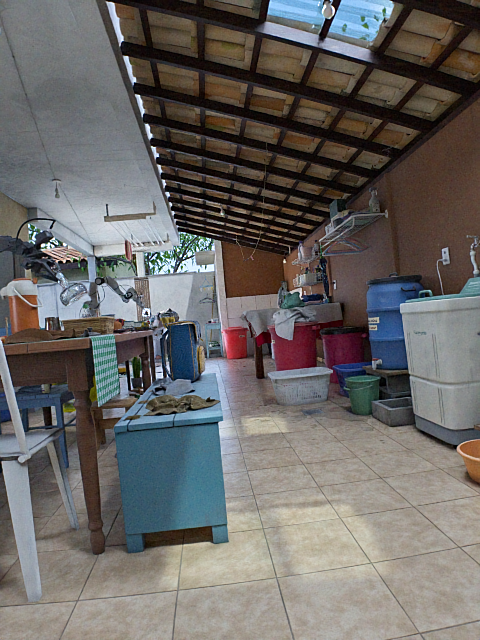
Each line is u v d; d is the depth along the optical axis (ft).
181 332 7.271
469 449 5.868
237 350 26.807
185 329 7.280
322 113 10.911
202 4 7.628
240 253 28.614
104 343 4.879
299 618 3.230
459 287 8.969
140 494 4.458
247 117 11.175
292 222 21.404
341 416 9.709
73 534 4.968
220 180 17.669
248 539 4.568
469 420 6.604
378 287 10.002
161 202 18.905
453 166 8.731
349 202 15.703
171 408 5.102
